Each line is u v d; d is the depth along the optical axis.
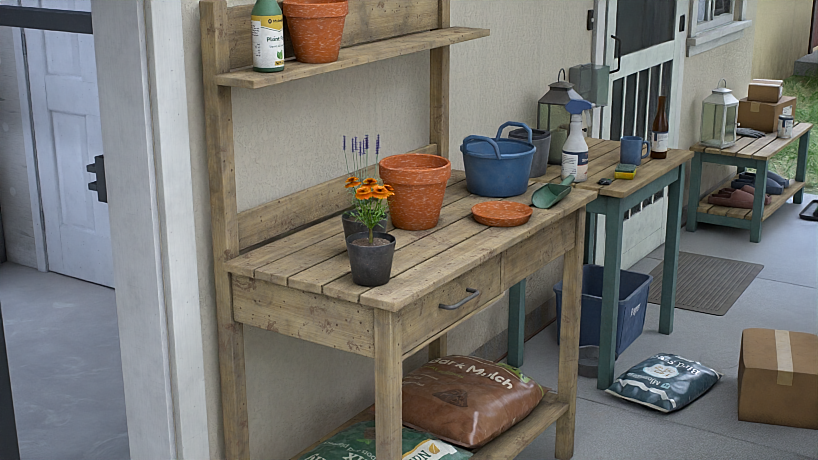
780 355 3.672
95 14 2.409
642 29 5.094
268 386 2.943
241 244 2.651
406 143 3.326
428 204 2.779
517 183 3.097
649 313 4.574
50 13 2.561
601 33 4.378
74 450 3.464
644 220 5.146
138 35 2.353
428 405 3.100
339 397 3.245
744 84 6.283
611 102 4.568
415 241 2.739
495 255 2.763
